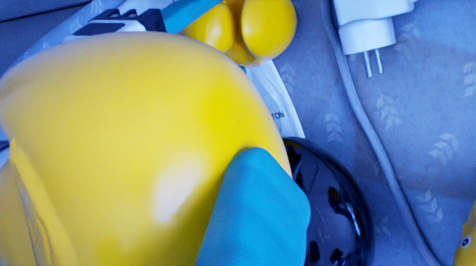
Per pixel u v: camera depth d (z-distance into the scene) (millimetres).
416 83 507
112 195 143
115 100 146
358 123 554
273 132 166
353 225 525
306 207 154
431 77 498
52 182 148
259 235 130
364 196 542
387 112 532
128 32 168
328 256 535
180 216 145
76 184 145
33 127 152
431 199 528
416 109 514
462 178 504
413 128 520
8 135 159
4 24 1300
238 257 121
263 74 604
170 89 148
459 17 470
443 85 493
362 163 563
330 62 555
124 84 148
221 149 149
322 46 556
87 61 155
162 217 144
